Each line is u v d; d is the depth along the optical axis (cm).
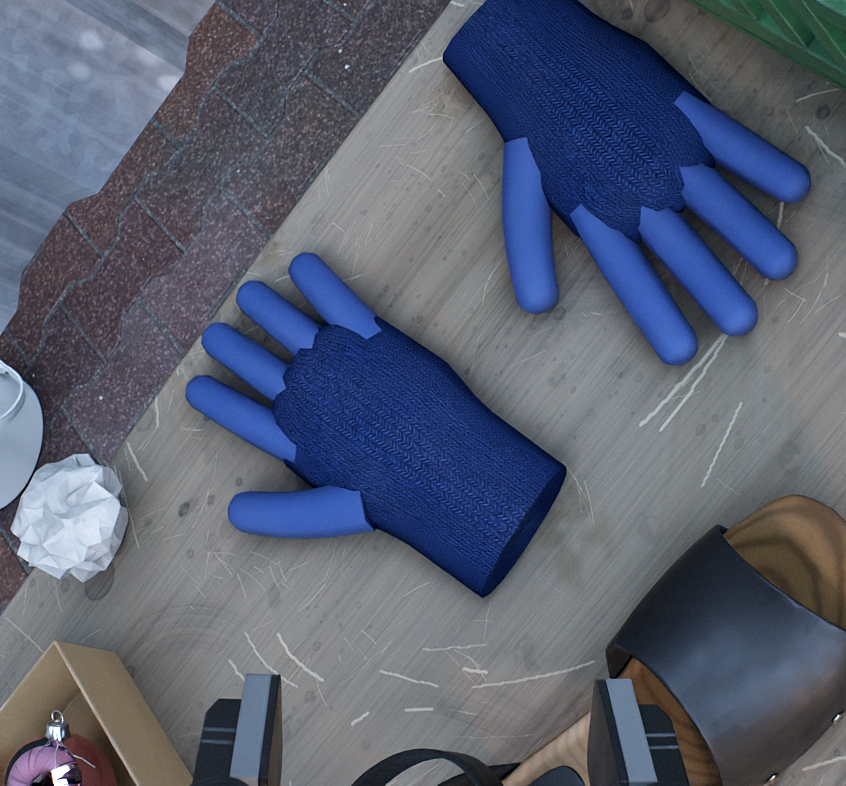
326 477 71.5
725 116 64.8
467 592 67.5
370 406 70.7
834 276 61.3
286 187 202.4
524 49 71.3
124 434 208.0
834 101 63.3
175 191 215.0
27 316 227.1
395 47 197.9
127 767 70.3
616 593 63.3
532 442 66.5
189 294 207.6
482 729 65.3
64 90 70.3
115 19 70.1
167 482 79.8
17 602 84.3
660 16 69.6
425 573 69.1
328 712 70.1
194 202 212.1
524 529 65.7
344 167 78.5
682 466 63.1
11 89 68.4
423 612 68.6
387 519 69.1
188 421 80.1
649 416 64.6
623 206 65.9
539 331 69.0
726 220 63.0
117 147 74.3
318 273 75.5
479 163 73.5
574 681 63.4
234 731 27.4
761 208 64.1
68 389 217.1
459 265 72.5
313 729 70.3
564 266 69.1
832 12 51.7
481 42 73.0
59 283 224.6
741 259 64.0
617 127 66.9
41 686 76.9
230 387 77.6
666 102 66.1
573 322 68.1
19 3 65.9
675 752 27.0
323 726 70.1
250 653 73.7
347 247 76.9
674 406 64.1
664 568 62.4
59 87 70.0
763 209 64.0
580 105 68.3
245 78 213.0
